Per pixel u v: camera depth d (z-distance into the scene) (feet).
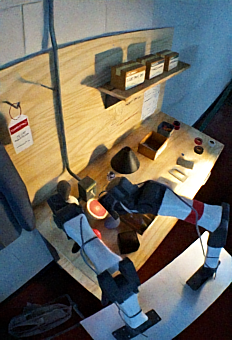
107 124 4.065
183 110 7.644
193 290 2.519
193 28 4.975
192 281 2.597
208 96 10.095
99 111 3.665
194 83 7.230
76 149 3.704
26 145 2.526
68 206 2.029
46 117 2.804
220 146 4.856
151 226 3.377
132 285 1.604
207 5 4.930
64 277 5.287
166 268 2.800
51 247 4.326
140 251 3.066
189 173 4.208
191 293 2.488
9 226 2.676
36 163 3.088
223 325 4.021
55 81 2.595
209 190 7.613
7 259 3.677
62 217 1.922
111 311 2.337
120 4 2.679
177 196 1.911
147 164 4.339
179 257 2.919
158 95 5.160
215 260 2.215
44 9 1.902
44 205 3.567
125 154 4.015
